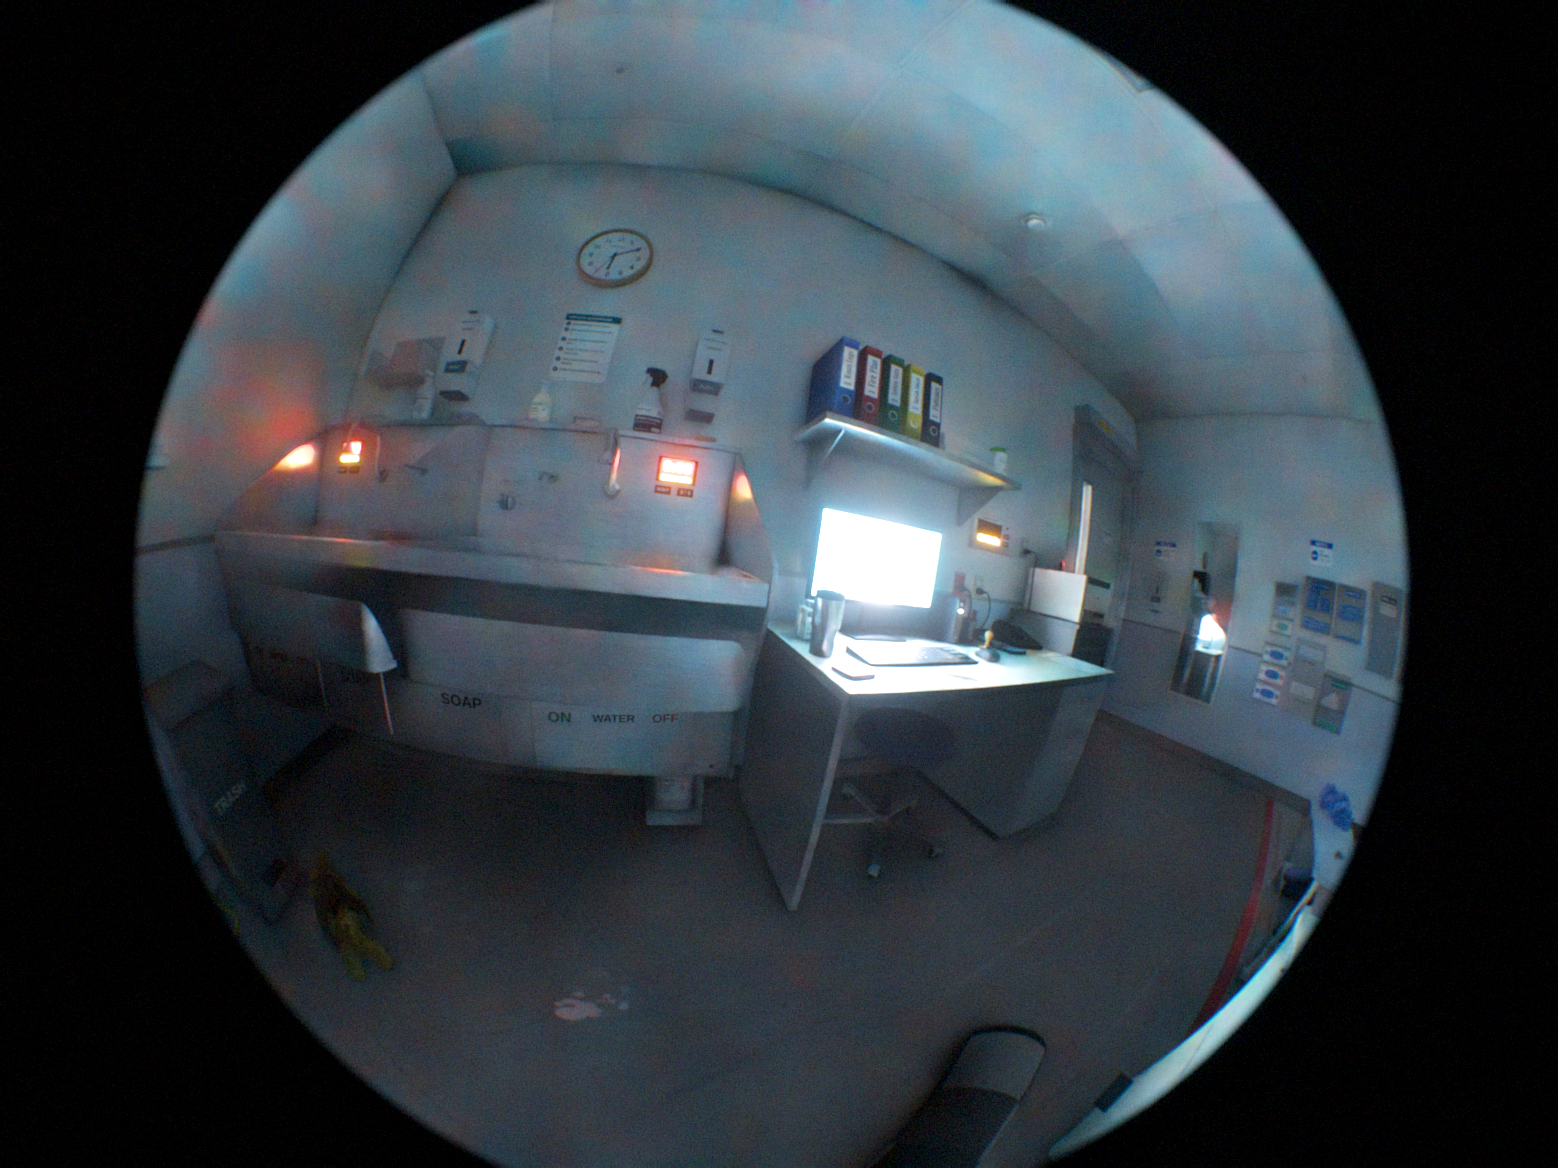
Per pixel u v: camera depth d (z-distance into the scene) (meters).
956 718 1.559
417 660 0.550
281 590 0.388
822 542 1.247
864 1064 0.372
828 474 1.433
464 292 0.869
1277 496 0.971
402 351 0.830
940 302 1.464
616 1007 0.471
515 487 0.981
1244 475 1.253
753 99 0.584
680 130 0.743
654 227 1.045
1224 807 0.927
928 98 0.447
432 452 0.866
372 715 0.563
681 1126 0.185
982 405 1.617
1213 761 1.358
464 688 0.590
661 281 1.113
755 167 0.991
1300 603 0.807
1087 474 2.077
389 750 1.020
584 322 1.064
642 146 0.813
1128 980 0.352
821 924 0.833
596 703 0.678
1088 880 0.855
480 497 0.949
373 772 0.859
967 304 1.513
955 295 1.484
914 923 0.824
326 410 0.660
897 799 1.515
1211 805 1.003
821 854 1.146
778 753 1.104
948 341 1.508
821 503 1.443
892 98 0.495
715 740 0.869
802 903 0.914
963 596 1.733
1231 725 1.286
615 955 0.623
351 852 0.492
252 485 0.351
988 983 0.554
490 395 1.012
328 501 0.728
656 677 0.706
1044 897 0.837
